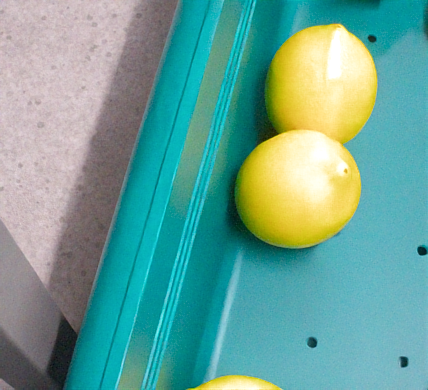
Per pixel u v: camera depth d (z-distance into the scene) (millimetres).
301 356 454
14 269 294
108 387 291
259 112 499
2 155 507
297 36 452
